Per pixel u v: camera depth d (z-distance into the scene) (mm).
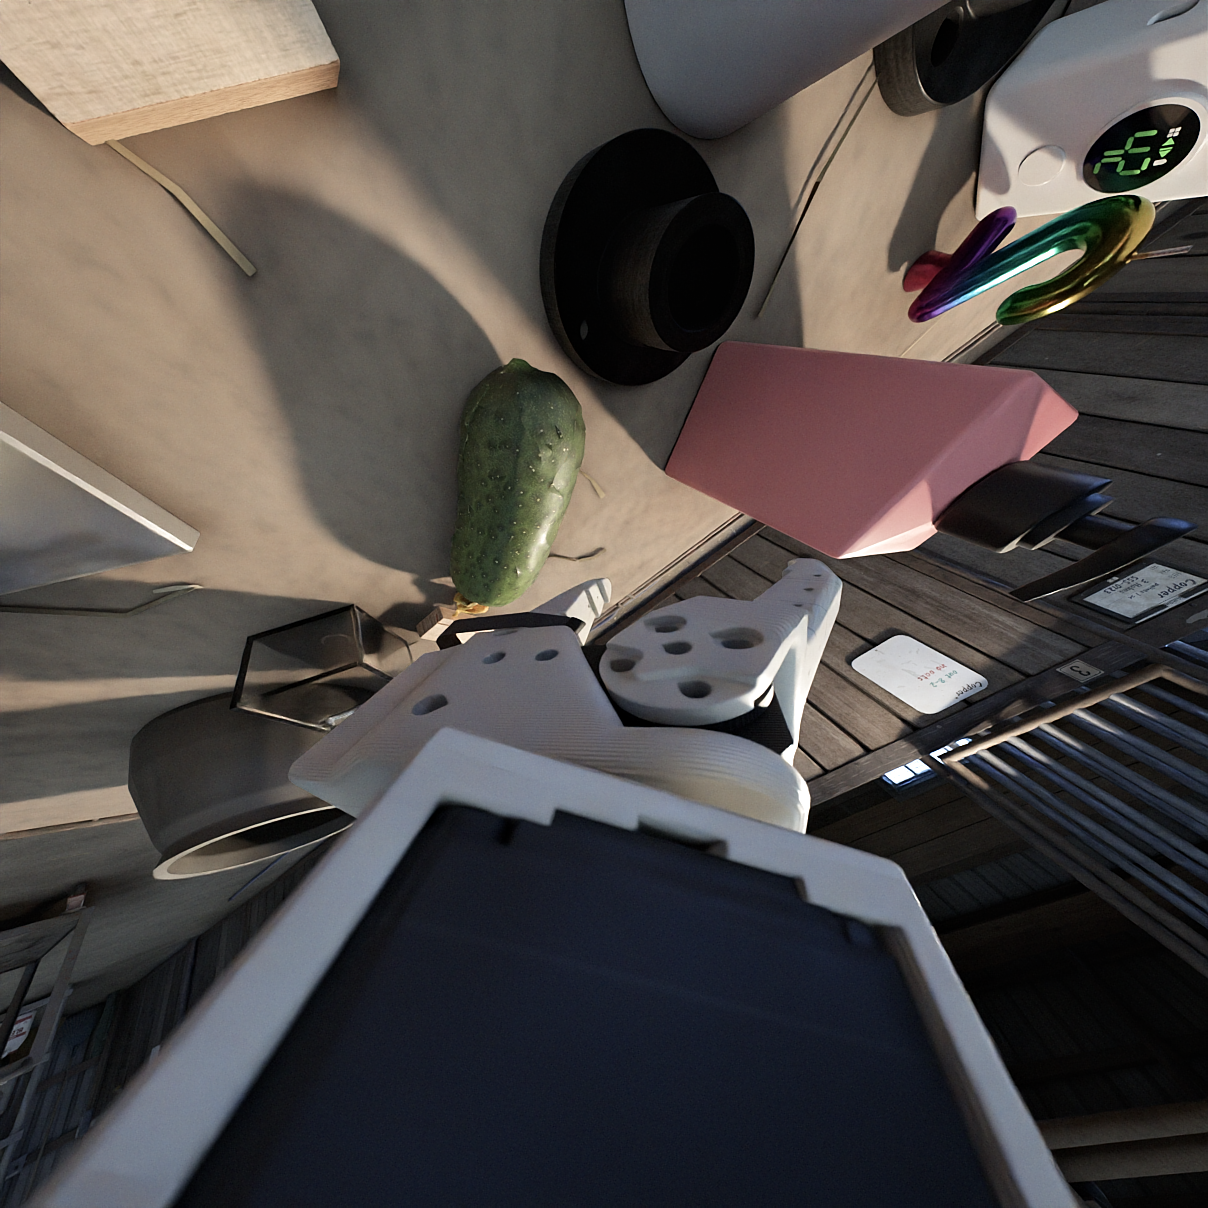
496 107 88
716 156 112
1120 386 1112
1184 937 712
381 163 87
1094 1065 2301
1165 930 750
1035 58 117
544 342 132
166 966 3594
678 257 117
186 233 84
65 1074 3691
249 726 194
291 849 224
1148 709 807
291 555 156
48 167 72
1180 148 114
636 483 209
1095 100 115
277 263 93
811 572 83
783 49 77
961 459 109
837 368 124
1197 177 119
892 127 125
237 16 62
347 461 136
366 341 112
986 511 117
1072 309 1248
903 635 1161
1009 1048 2611
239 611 167
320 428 124
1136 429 1060
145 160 75
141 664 168
